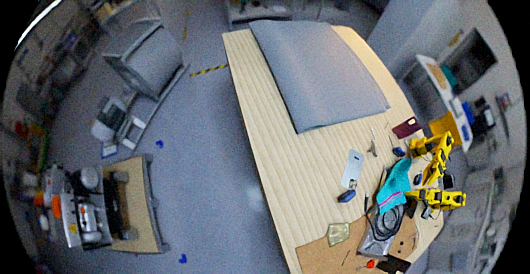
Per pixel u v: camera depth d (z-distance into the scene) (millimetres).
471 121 878
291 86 594
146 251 909
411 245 398
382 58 1525
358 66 719
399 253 393
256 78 653
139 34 965
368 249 416
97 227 622
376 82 690
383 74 722
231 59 693
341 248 427
